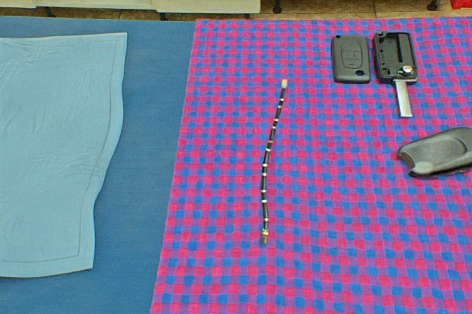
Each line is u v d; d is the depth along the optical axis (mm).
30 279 359
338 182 402
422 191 395
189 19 1988
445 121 441
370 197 392
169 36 530
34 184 410
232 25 535
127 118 456
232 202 393
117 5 1862
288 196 394
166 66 500
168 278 354
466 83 469
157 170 417
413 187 398
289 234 372
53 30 540
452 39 509
